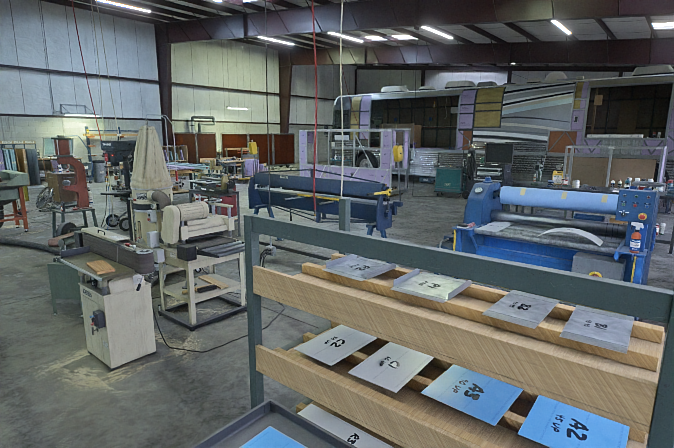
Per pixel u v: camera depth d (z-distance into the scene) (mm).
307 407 1881
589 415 1335
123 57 18797
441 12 10888
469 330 1083
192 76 21449
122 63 18806
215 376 3246
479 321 1338
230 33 16445
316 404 1971
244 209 10490
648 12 8507
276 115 26049
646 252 3569
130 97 19253
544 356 973
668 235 7096
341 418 1875
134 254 3109
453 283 1569
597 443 1213
